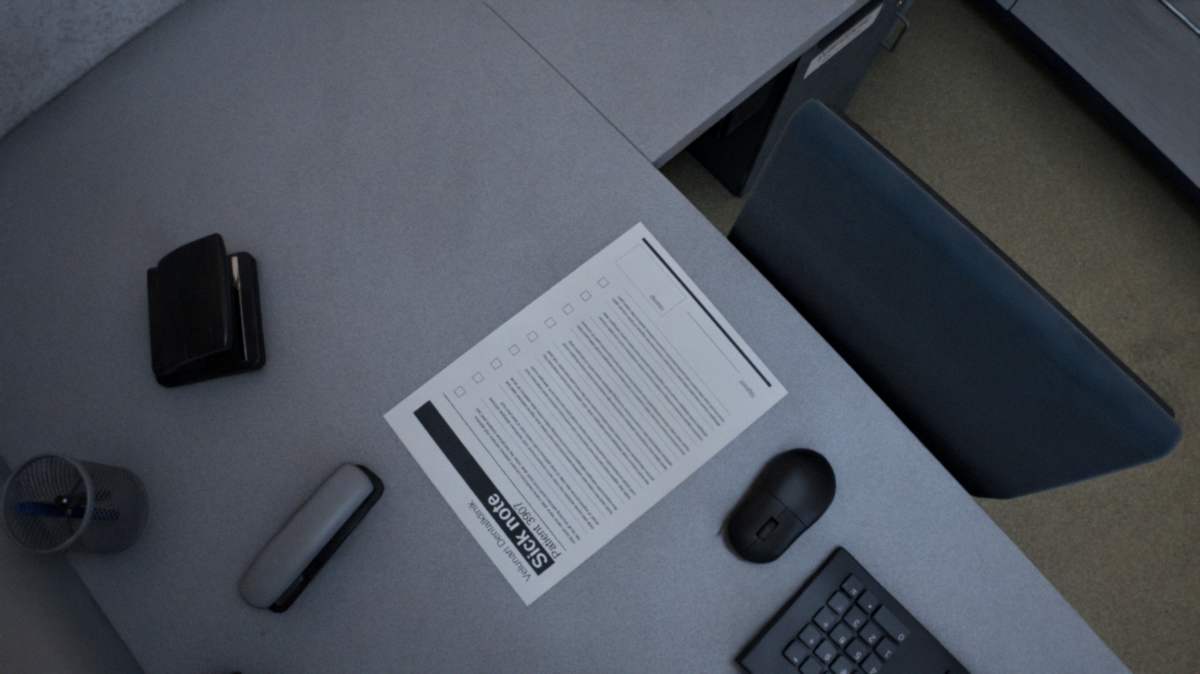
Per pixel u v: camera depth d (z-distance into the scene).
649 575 0.686
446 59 0.807
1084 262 1.549
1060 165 1.602
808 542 0.693
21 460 0.704
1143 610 1.382
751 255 0.803
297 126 0.788
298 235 0.759
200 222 0.762
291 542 0.634
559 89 0.798
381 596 0.679
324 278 0.749
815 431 0.717
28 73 0.758
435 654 0.668
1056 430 0.624
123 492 0.695
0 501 0.599
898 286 0.656
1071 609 0.678
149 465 0.704
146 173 0.775
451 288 0.747
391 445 0.711
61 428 0.712
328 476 0.704
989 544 0.692
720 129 1.143
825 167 0.622
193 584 0.679
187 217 0.764
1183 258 1.555
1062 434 0.621
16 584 0.654
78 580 0.749
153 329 0.696
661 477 0.705
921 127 1.618
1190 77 1.344
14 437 0.709
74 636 0.676
